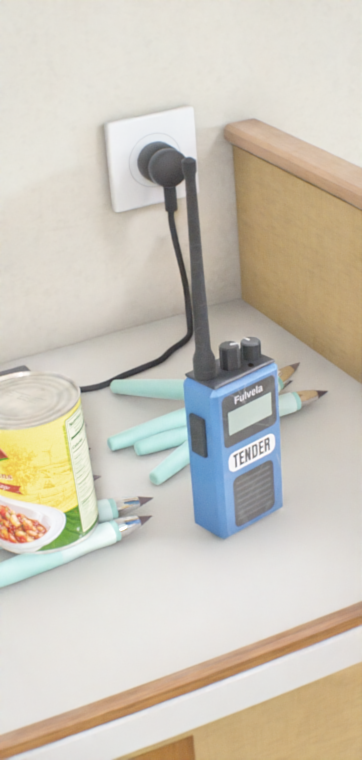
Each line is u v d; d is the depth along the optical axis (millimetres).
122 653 784
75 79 1076
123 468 978
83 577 857
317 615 804
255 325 1182
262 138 1107
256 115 1170
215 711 760
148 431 1003
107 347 1163
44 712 739
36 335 1159
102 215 1140
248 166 1149
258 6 1125
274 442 880
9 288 1128
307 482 942
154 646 788
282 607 814
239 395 842
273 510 904
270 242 1151
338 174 1011
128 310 1192
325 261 1070
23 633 807
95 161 1116
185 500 933
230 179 1185
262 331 1170
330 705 840
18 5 1026
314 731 844
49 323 1160
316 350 1128
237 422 848
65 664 778
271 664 767
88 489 863
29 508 840
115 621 813
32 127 1076
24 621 818
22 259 1122
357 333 1054
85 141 1104
